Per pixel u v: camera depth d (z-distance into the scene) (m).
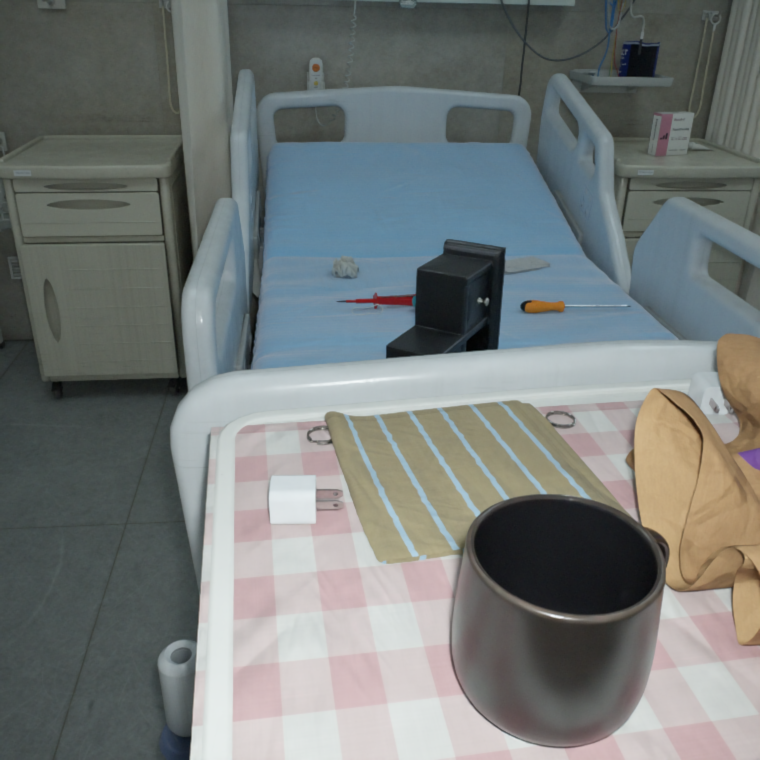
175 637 1.604
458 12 2.586
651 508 0.478
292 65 2.608
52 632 1.608
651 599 0.323
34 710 1.431
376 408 0.650
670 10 2.649
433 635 0.420
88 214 2.275
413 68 2.652
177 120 2.650
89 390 2.593
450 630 0.423
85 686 1.484
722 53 2.695
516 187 2.276
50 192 2.257
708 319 1.492
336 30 2.573
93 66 2.546
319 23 2.558
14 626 1.620
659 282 1.693
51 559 1.816
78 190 2.241
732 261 2.526
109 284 2.349
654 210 2.448
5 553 1.831
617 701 0.333
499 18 2.607
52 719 1.414
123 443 2.292
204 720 0.366
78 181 2.229
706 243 1.537
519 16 2.610
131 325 2.416
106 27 2.498
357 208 2.135
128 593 1.719
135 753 1.354
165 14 2.499
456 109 2.728
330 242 1.992
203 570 0.463
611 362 0.743
